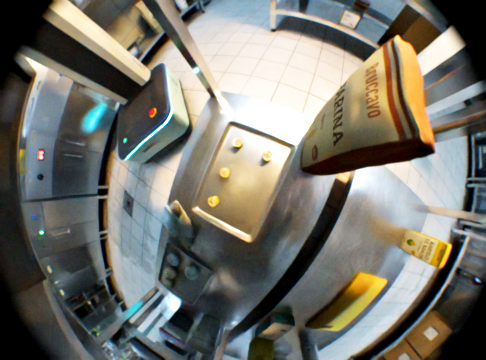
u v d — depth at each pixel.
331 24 0.310
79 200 0.557
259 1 0.547
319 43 0.501
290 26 0.528
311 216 0.392
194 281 0.486
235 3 0.598
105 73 0.241
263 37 0.578
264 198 0.420
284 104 0.584
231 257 0.447
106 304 0.786
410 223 0.267
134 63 0.307
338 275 0.349
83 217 0.609
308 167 0.318
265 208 0.416
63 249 0.372
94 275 0.692
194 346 0.285
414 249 0.196
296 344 0.374
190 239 0.456
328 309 0.337
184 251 0.488
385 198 0.309
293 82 0.567
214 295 0.471
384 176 0.309
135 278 0.885
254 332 0.420
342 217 0.351
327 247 0.362
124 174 0.826
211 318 0.452
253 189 0.425
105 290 0.890
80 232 0.574
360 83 0.100
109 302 0.851
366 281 0.305
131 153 0.497
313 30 0.493
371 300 0.287
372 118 0.091
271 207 0.417
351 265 0.339
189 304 0.485
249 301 0.440
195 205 0.457
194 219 0.471
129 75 0.336
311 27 0.492
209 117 0.450
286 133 0.401
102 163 0.939
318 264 0.368
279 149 0.406
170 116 0.444
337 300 0.331
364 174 0.331
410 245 0.222
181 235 0.441
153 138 0.493
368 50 0.404
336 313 0.327
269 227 0.419
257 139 0.419
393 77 0.052
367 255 0.324
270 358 0.277
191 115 0.684
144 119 0.450
